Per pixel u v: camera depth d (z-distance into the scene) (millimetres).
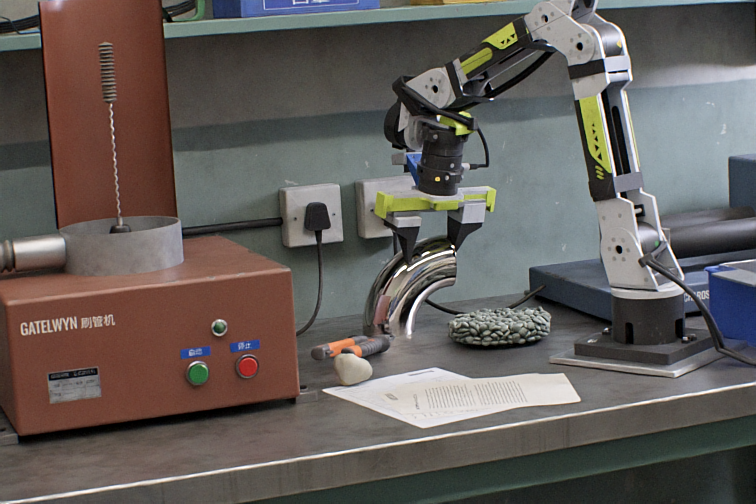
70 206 2039
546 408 1880
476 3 2286
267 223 2417
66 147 2029
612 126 2112
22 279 1955
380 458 1774
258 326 1920
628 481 2710
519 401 1913
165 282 1878
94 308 1849
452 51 2497
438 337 2294
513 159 2557
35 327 1828
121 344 1865
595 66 2053
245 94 2393
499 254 2571
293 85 2417
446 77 2210
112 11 2039
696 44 2645
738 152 2700
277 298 1924
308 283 2466
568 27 2066
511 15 2523
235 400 1922
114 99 1978
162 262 1966
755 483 2803
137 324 1869
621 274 2074
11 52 2266
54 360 1840
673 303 2056
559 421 1845
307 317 2473
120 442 1842
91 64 2043
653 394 1910
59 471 1738
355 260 2488
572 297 2390
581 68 2067
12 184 2291
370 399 1970
